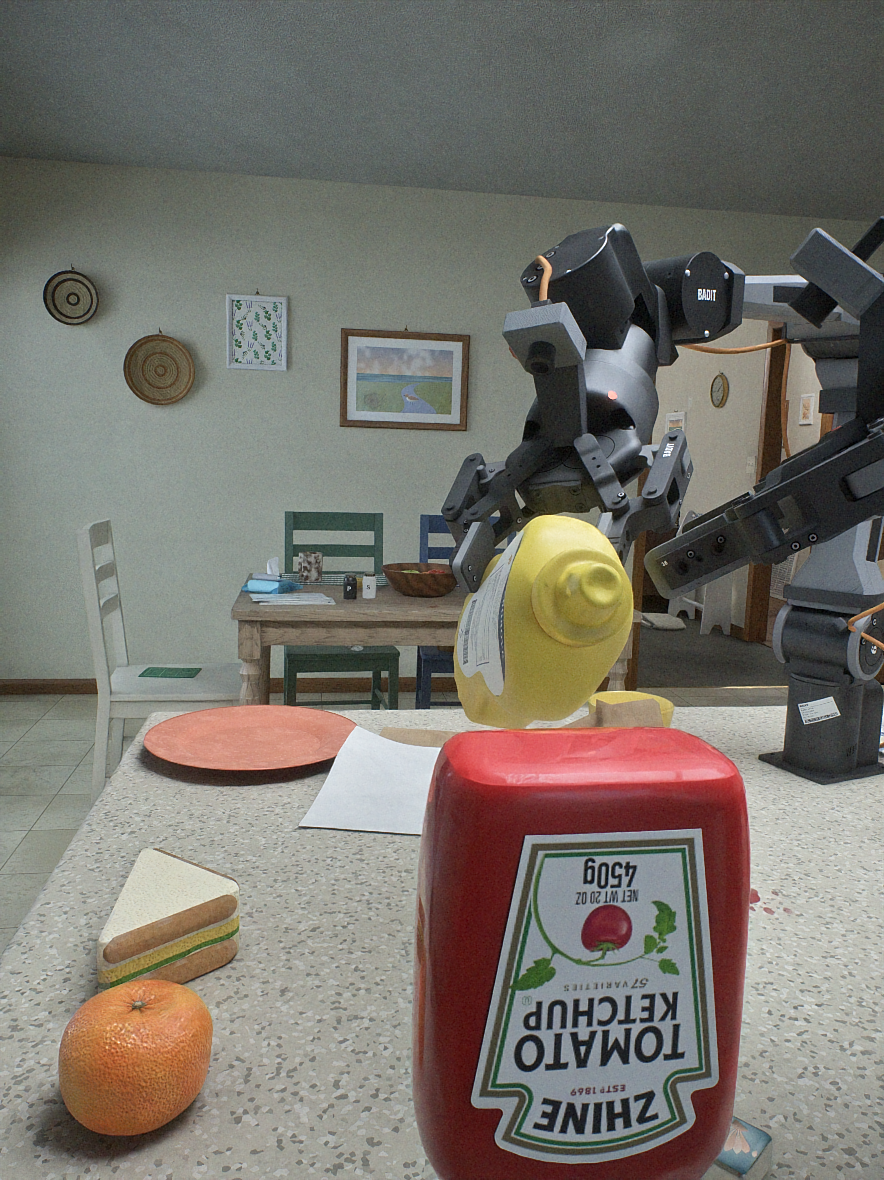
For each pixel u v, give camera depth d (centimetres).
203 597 447.4
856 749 84.9
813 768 84.3
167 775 79.3
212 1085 40.9
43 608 437.3
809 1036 45.8
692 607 714.4
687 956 21.9
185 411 433.8
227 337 429.9
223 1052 43.2
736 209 453.9
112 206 416.5
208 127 362.0
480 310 446.9
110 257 419.4
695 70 295.0
